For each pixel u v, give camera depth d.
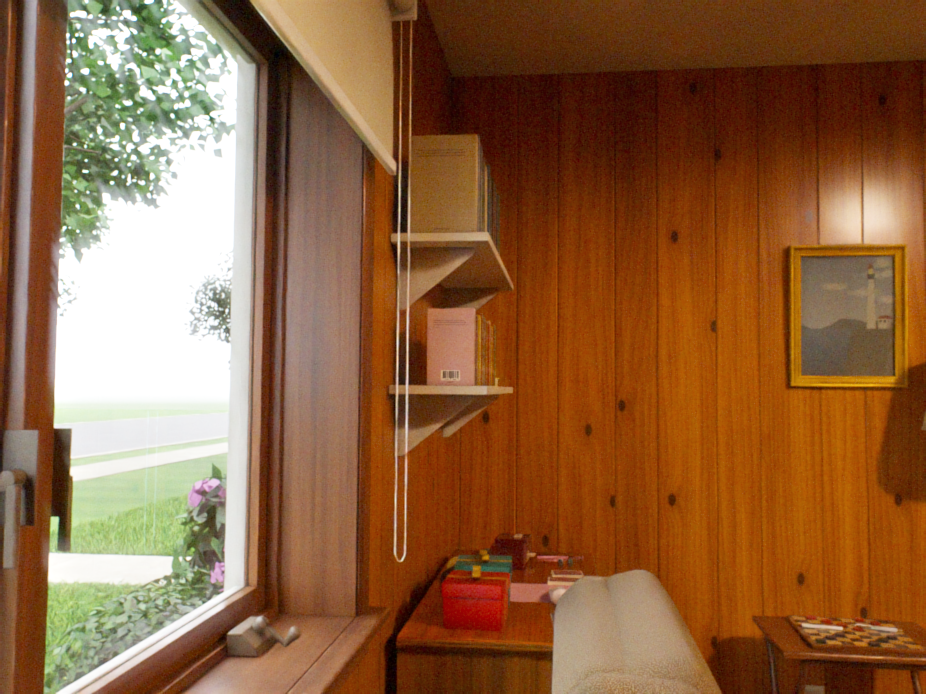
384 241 1.816
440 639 1.789
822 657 2.218
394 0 1.635
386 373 1.838
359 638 1.428
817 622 2.476
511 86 2.891
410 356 2.128
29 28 0.823
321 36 1.176
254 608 1.524
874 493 2.685
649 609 1.253
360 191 1.606
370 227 1.631
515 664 1.780
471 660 1.791
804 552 2.699
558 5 2.367
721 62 2.770
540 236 2.851
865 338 2.703
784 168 2.772
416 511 2.220
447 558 2.821
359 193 1.606
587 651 1.116
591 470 2.789
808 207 2.757
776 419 2.731
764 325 2.752
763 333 2.751
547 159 2.863
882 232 2.726
